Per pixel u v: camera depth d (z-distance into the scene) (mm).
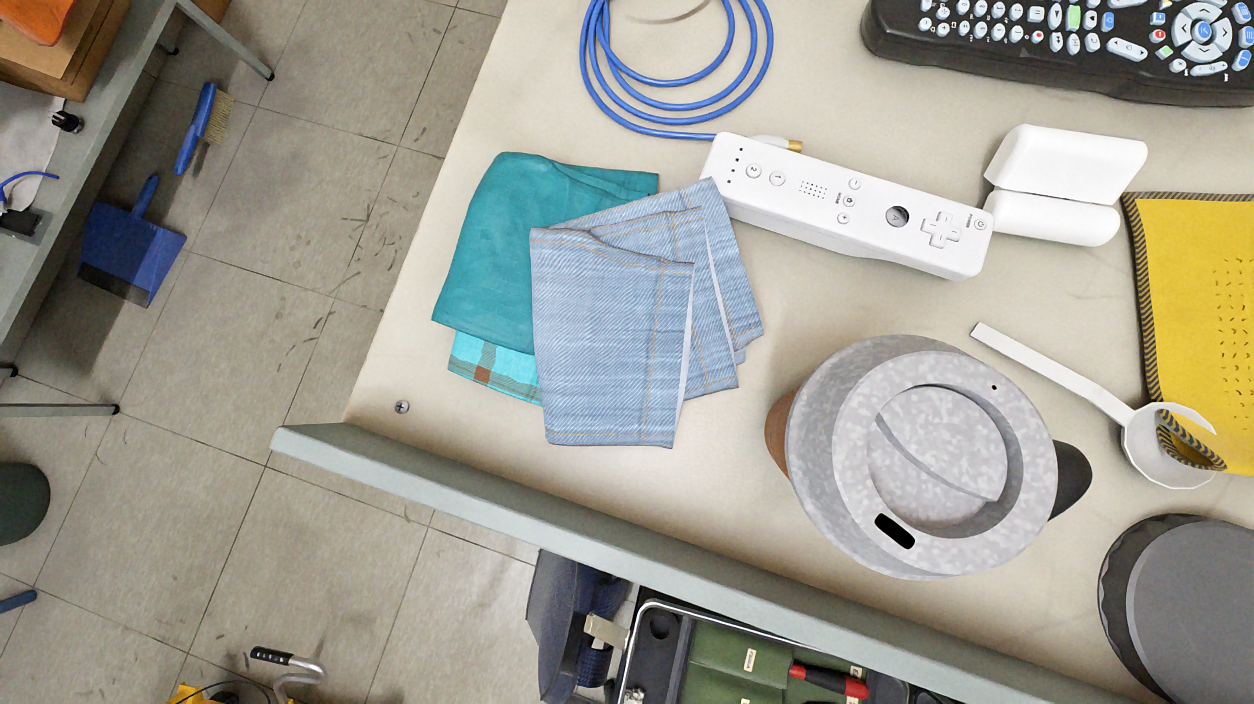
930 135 283
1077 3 265
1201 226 260
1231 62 254
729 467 259
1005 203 252
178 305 1296
